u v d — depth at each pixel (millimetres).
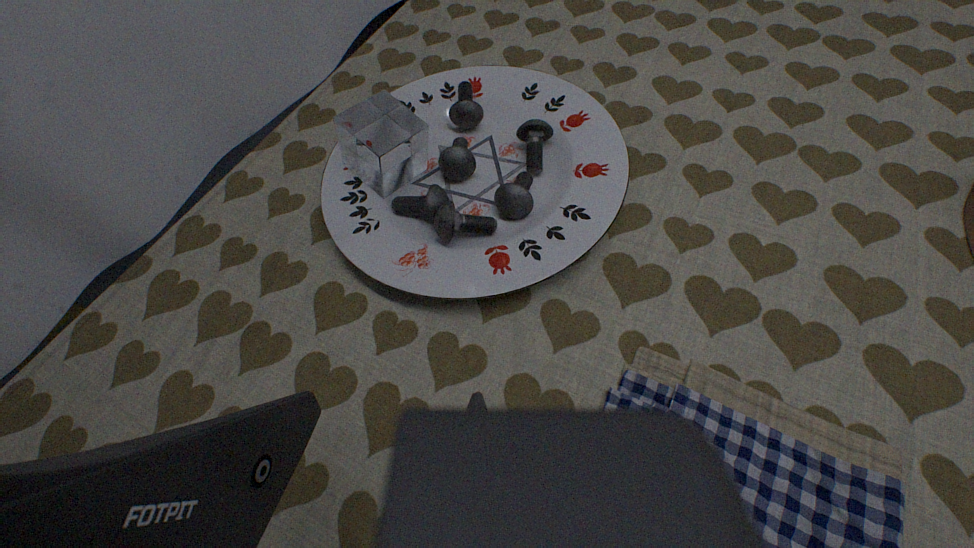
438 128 369
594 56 413
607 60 408
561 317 272
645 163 334
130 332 302
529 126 320
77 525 63
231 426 96
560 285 285
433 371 263
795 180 310
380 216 310
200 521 88
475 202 322
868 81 355
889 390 230
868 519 190
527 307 279
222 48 349
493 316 278
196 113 357
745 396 233
